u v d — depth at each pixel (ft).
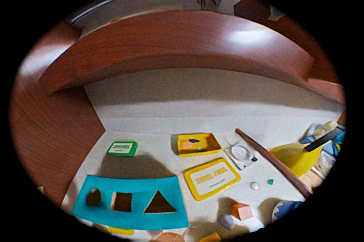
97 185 0.187
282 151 0.465
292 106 0.698
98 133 0.955
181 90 0.809
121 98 0.866
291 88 0.557
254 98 0.797
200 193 0.337
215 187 0.368
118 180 0.252
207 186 0.388
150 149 0.833
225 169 0.513
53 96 0.322
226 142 0.877
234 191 0.312
